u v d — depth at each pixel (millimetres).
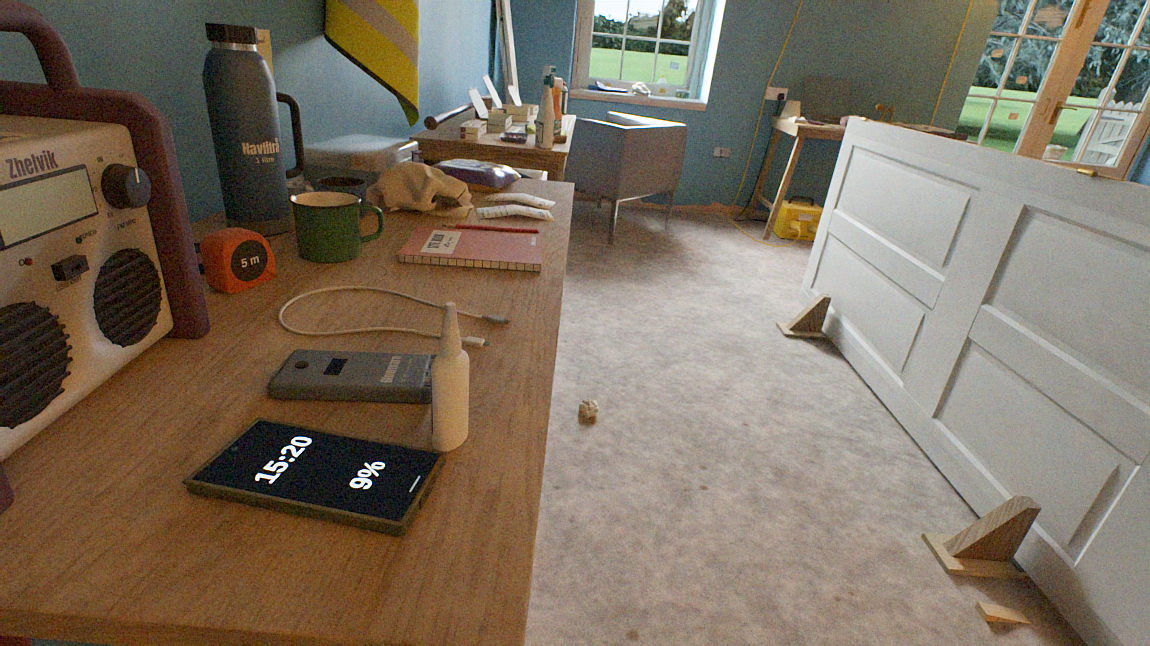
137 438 440
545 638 1171
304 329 621
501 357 604
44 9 654
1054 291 1419
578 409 1903
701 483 1646
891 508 1623
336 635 312
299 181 1064
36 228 395
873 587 1364
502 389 548
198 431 454
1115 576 1200
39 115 480
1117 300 1255
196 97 923
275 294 694
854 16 4016
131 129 489
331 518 377
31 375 406
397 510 381
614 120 4094
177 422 461
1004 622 1307
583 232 3831
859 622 1273
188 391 500
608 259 3372
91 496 384
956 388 1743
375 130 1738
